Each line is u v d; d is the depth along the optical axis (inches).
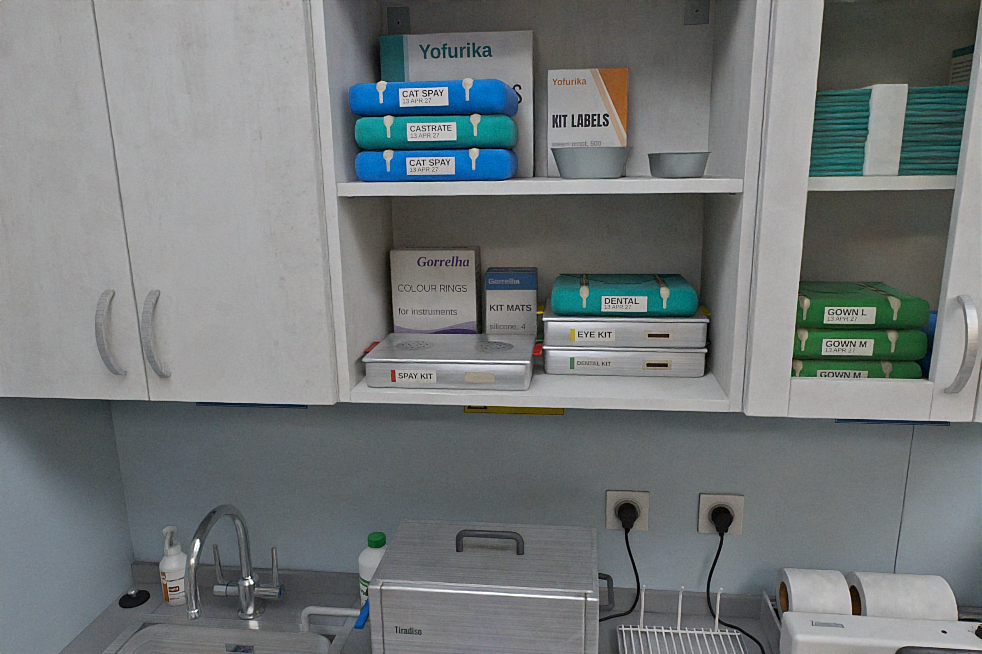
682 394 40.20
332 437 55.72
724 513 52.09
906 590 48.27
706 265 46.79
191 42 37.02
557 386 41.98
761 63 34.80
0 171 40.03
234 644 54.36
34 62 38.26
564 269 49.95
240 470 57.42
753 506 53.01
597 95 44.09
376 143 39.02
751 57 35.05
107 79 38.02
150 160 38.84
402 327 48.78
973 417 37.14
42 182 39.89
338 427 55.45
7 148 39.64
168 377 41.95
